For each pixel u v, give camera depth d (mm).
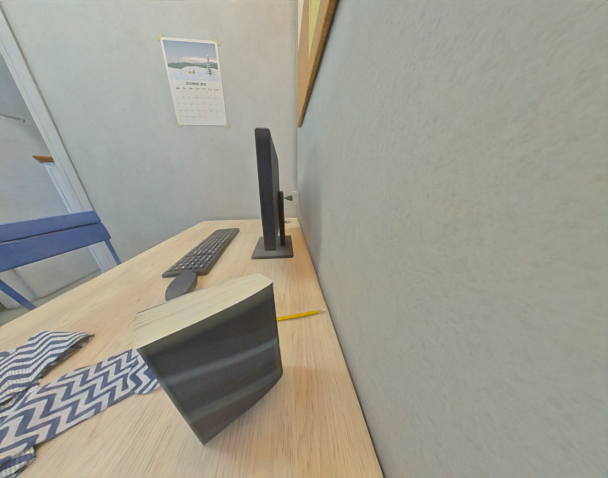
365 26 146
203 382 131
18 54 661
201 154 947
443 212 83
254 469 140
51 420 159
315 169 438
